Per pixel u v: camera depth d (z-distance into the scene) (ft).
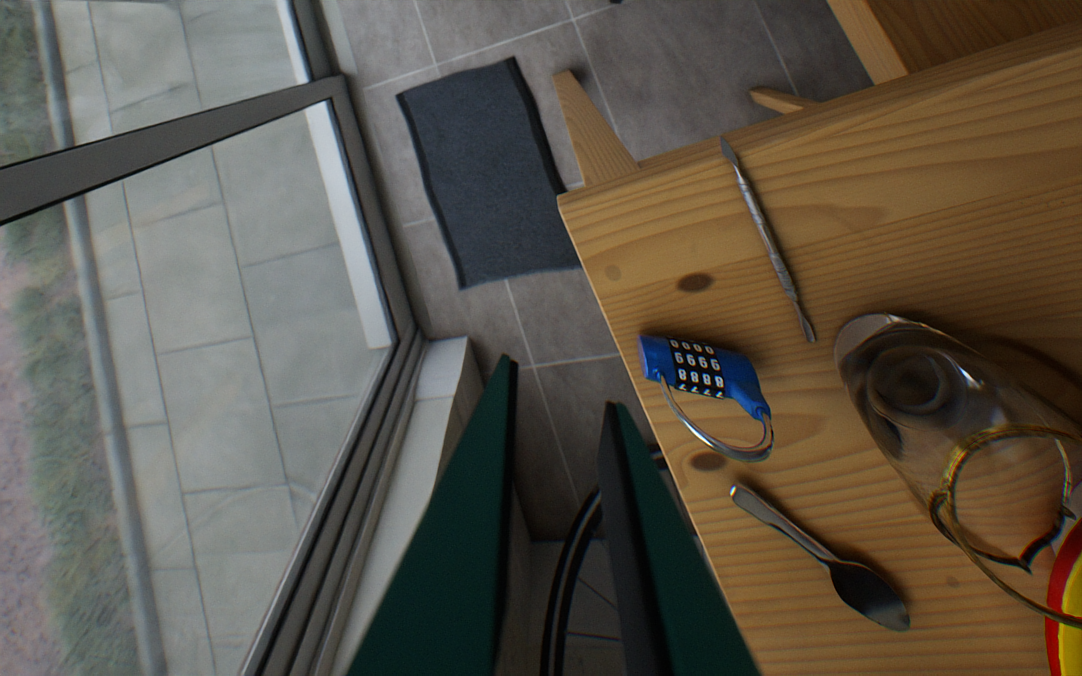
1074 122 0.666
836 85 2.713
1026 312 0.665
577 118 1.707
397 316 3.113
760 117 2.815
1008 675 0.641
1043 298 0.661
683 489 0.772
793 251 0.753
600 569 2.741
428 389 2.871
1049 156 0.671
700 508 0.763
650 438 2.853
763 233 0.751
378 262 3.137
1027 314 0.665
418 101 3.464
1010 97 0.689
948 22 1.448
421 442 2.525
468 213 3.284
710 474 0.763
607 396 2.943
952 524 0.500
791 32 2.802
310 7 3.752
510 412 0.212
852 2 1.615
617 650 2.411
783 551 0.726
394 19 3.596
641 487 0.185
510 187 3.208
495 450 0.188
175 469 3.872
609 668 2.356
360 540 2.027
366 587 1.900
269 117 2.551
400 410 2.710
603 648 2.436
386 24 3.613
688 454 0.774
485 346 3.193
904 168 0.719
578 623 2.543
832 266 0.737
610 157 1.172
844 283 0.730
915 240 0.708
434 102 3.425
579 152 1.312
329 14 3.755
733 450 0.595
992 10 1.419
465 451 0.185
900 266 0.711
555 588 2.356
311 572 1.792
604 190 0.860
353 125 3.497
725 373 0.709
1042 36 0.892
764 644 0.724
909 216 0.713
